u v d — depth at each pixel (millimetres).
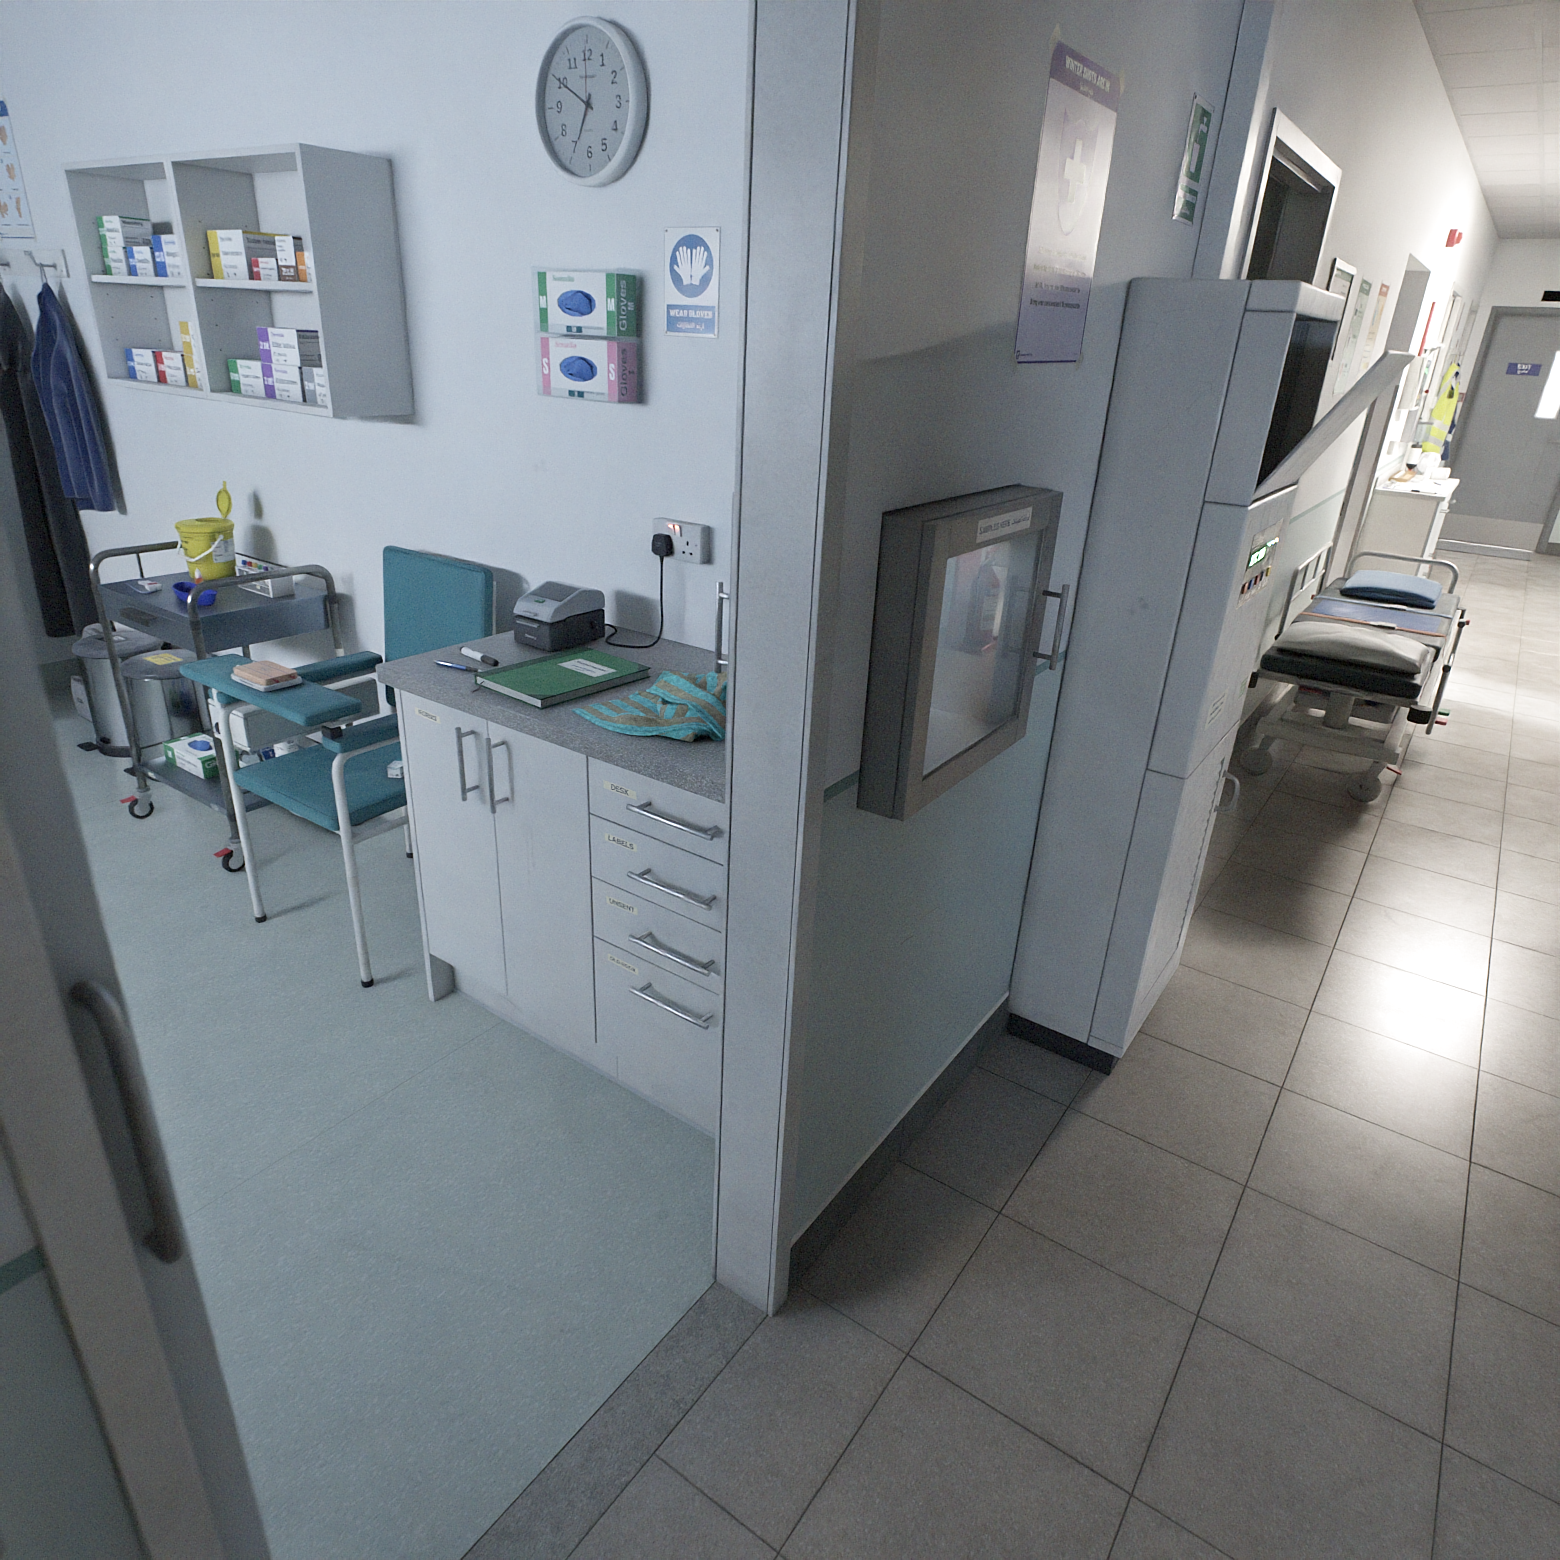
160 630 2989
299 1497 1515
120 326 3179
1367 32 2925
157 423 3586
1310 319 2057
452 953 2490
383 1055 2421
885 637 1446
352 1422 1621
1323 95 2711
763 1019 1596
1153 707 2124
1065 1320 1853
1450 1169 2249
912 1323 1833
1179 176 1972
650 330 2257
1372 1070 2550
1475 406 9828
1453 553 9632
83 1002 703
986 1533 1516
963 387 1477
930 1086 2234
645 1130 2238
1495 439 9820
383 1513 1501
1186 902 2646
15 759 644
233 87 2800
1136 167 1786
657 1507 1527
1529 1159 2289
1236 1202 2131
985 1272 1941
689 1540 1487
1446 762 4553
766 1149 1691
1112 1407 1706
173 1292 847
